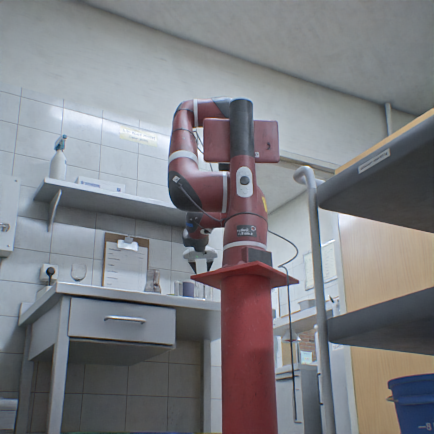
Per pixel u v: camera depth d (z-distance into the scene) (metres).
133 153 3.167
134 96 3.286
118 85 3.260
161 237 3.084
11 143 2.867
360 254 3.488
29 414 2.529
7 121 2.894
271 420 1.647
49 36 3.154
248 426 1.618
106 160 3.077
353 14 3.420
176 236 3.129
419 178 1.405
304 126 3.836
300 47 3.668
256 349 1.692
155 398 2.800
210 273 1.773
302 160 3.733
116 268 2.900
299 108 3.866
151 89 3.356
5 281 2.650
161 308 2.319
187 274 3.087
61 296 2.167
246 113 2.007
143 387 2.789
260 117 3.681
